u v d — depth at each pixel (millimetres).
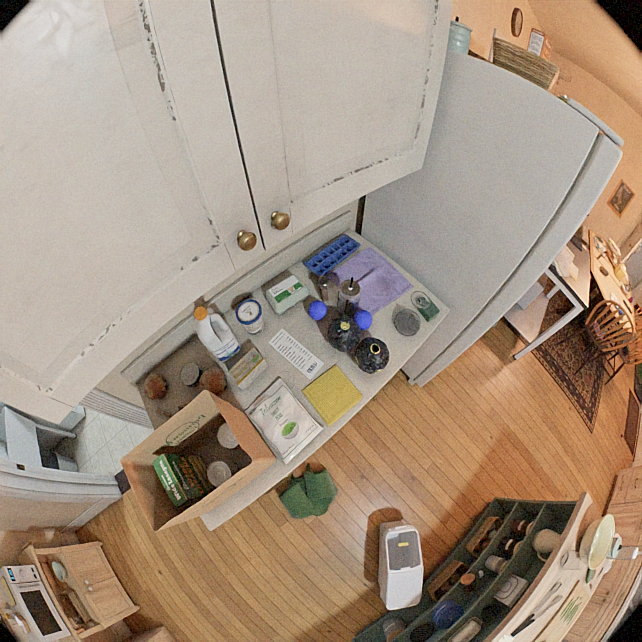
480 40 591
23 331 185
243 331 918
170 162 240
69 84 80
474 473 1349
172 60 141
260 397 787
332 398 784
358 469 1451
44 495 619
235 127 265
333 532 1259
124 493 1320
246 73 207
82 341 290
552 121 258
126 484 1354
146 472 492
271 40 184
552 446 1315
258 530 1271
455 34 315
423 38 266
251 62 197
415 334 884
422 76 360
